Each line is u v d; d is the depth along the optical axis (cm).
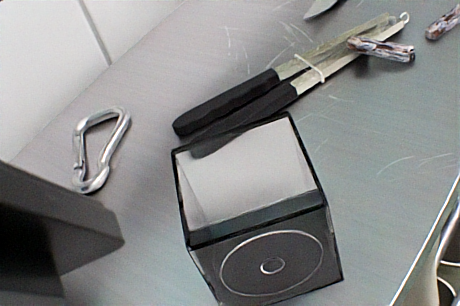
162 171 44.3
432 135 39.4
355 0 55.1
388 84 44.7
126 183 44.4
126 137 48.7
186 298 35.1
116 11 59.2
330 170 39.8
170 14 62.9
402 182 37.2
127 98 53.0
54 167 48.5
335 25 52.7
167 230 39.7
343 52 47.9
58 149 50.2
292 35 53.3
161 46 58.2
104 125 50.9
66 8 53.9
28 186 6.4
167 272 37.0
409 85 43.9
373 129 41.5
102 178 44.4
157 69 55.2
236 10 59.6
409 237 33.9
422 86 43.4
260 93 47.5
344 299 32.1
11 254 6.7
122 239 8.5
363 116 42.8
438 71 44.2
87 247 8.2
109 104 53.1
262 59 51.6
